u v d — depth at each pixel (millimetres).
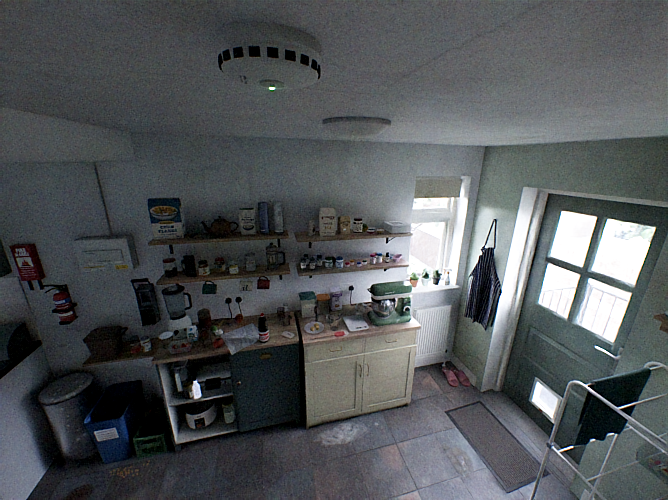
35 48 417
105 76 557
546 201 2249
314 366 2186
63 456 2058
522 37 349
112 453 2068
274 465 2103
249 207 2171
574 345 2107
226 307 2362
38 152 1081
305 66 363
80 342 2138
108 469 2056
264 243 2285
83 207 1888
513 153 2269
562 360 2206
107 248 1906
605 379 1314
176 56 438
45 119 1126
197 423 2214
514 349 2642
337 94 670
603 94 620
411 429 2407
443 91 622
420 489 1969
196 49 408
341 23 322
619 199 1726
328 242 2430
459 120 1044
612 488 1729
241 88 631
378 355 2324
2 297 1912
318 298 2456
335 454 2190
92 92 701
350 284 2602
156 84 611
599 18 300
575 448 2147
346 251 2501
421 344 2953
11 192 1765
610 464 1731
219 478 2010
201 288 2259
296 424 2423
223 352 1991
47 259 1922
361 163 2300
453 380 2928
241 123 1264
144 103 833
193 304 2280
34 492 1906
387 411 2575
